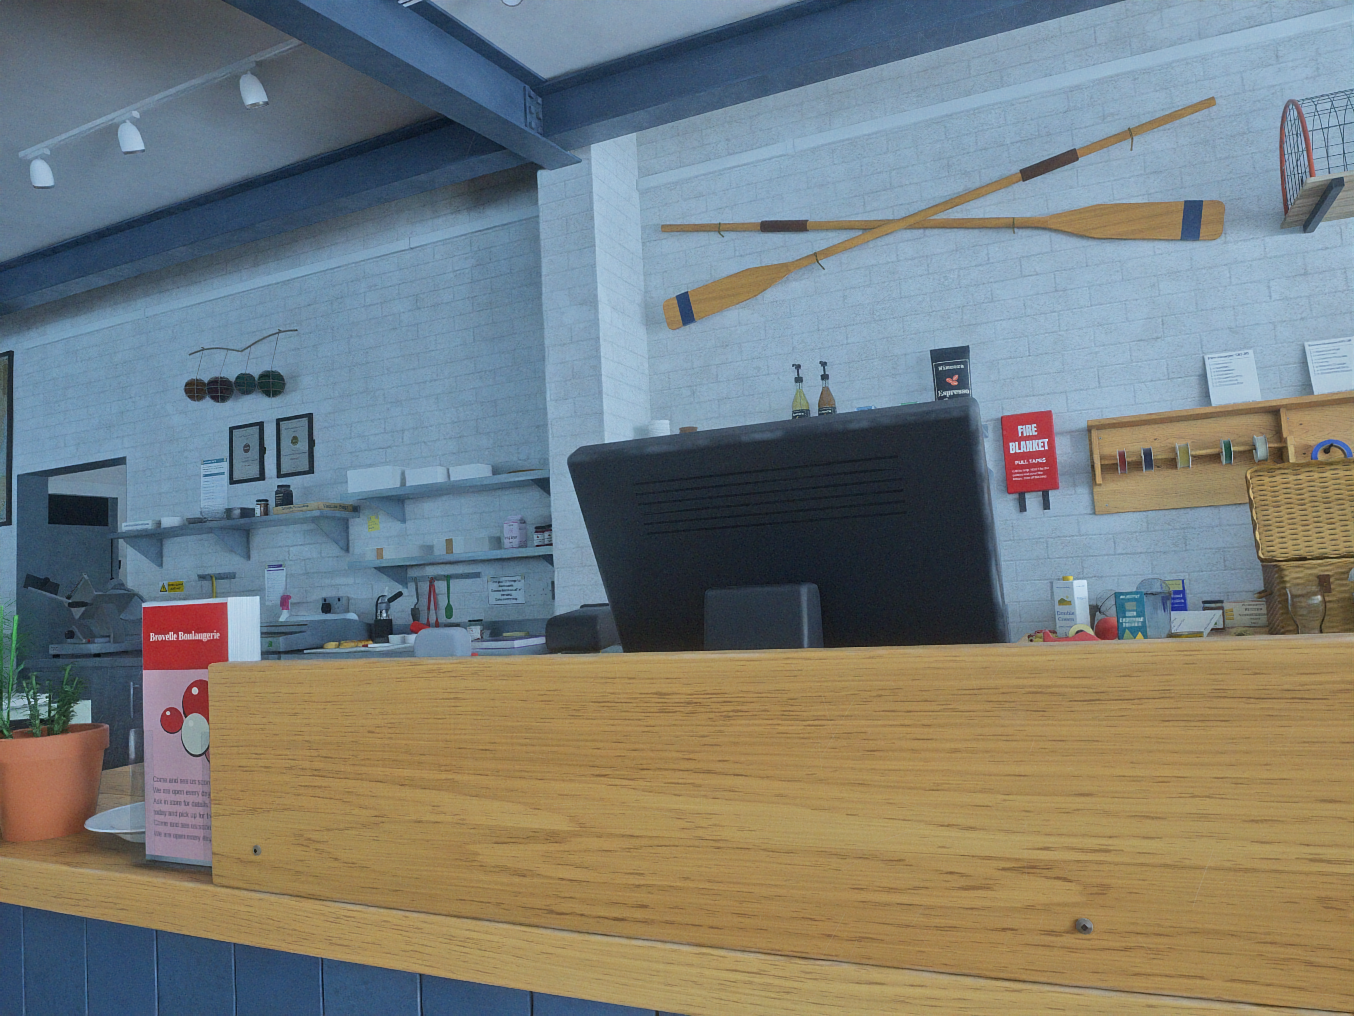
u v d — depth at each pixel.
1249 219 3.120
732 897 0.512
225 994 0.721
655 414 4.011
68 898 0.746
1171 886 0.425
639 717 0.542
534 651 3.608
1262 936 0.409
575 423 3.675
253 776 0.667
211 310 5.209
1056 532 3.321
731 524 0.824
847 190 3.714
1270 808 0.410
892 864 0.478
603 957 0.543
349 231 4.808
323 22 2.481
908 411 0.736
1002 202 3.462
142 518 5.351
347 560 4.683
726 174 3.938
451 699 0.598
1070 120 3.378
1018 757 0.456
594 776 0.552
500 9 2.992
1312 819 0.404
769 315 3.821
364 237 4.762
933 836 0.470
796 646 0.730
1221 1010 0.413
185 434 5.238
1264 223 3.101
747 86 3.207
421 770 0.605
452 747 0.596
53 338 5.766
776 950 0.500
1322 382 2.967
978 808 0.462
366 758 0.624
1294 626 2.441
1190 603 3.131
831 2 3.093
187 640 0.742
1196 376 3.162
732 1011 0.509
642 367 3.986
